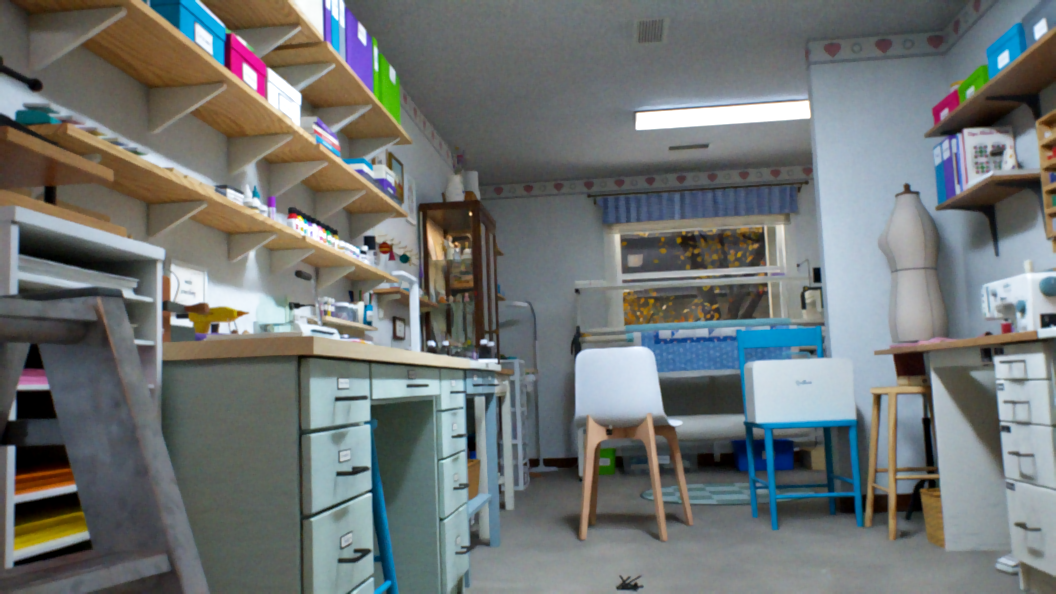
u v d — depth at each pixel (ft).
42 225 3.882
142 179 6.378
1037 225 11.717
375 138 12.746
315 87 10.583
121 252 4.592
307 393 4.976
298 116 8.748
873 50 14.736
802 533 12.424
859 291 14.401
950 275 14.273
